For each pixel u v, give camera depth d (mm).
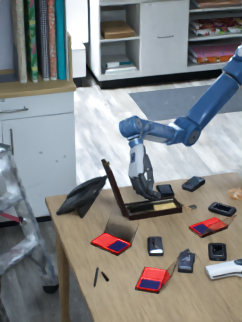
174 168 5459
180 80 6934
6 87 4430
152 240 3167
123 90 6739
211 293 2892
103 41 6549
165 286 2932
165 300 2856
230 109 6356
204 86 6801
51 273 4115
